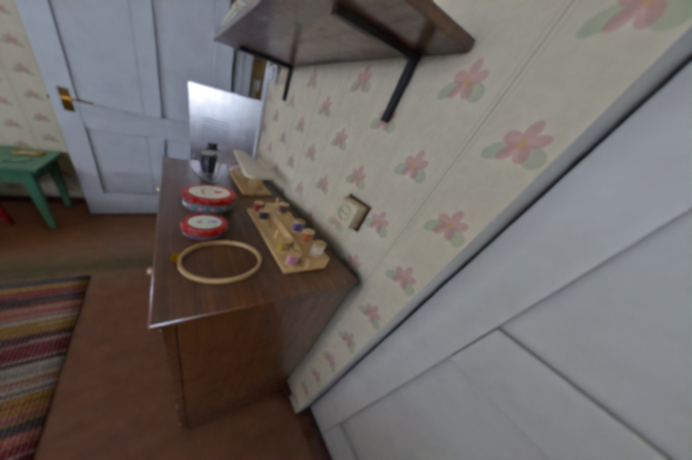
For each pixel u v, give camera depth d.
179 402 0.579
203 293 0.376
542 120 0.261
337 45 0.441
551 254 0.307
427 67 0.374
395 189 0.442
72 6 1.100
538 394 0.326
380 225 0.480
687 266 0.232
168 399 0.863
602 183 0.267
